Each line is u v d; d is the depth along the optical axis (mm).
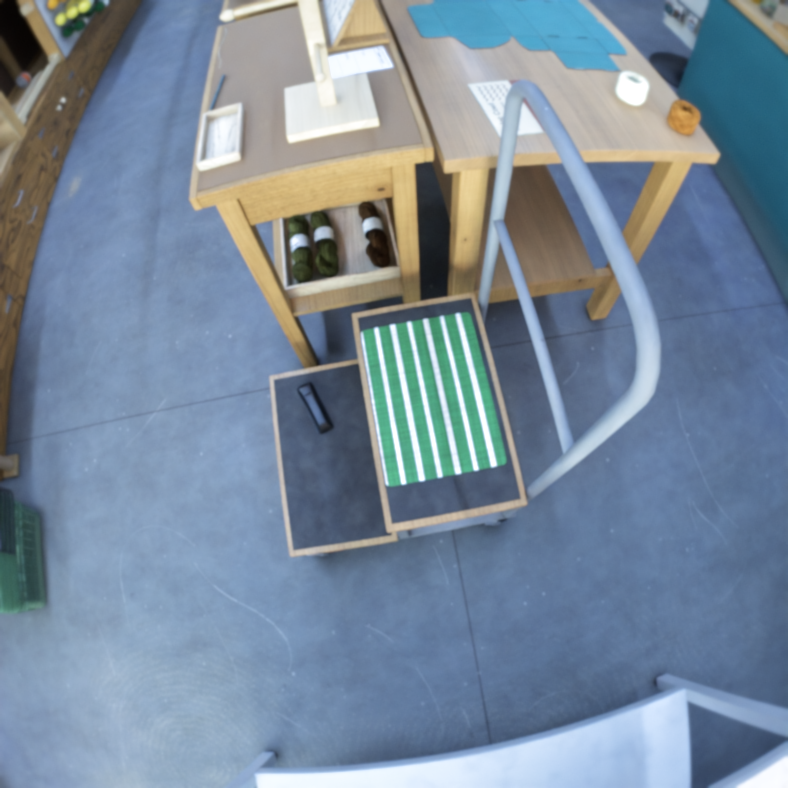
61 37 1973
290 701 1335
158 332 1778
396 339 1146
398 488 1038
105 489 1588
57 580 1482
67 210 2081
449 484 1034
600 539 1443
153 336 1774
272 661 1380
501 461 1041
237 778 1017
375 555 1476
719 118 1722
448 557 1461
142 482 1590
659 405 1568
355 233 1418
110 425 1667
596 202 466
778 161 1443
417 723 1295
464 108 916
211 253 1880
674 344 1636
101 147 2231
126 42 2727
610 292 1507
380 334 1152
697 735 1177
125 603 1452
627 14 2472
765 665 1224
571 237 1465
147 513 1553
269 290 1216
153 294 1839
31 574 1397
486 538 1472
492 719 1283
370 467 1310
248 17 1174
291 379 1404
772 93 1296
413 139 836
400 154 832
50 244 2012
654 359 429
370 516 1269
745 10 1153
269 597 1448
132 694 1342
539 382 1621
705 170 1920
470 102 923
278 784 1047
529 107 906
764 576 1336
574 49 994
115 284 1876
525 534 1467
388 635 1394
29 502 1585
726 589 1341
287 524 1275
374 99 885
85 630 1419
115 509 1562
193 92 2306
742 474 1463
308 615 1425
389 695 1331
